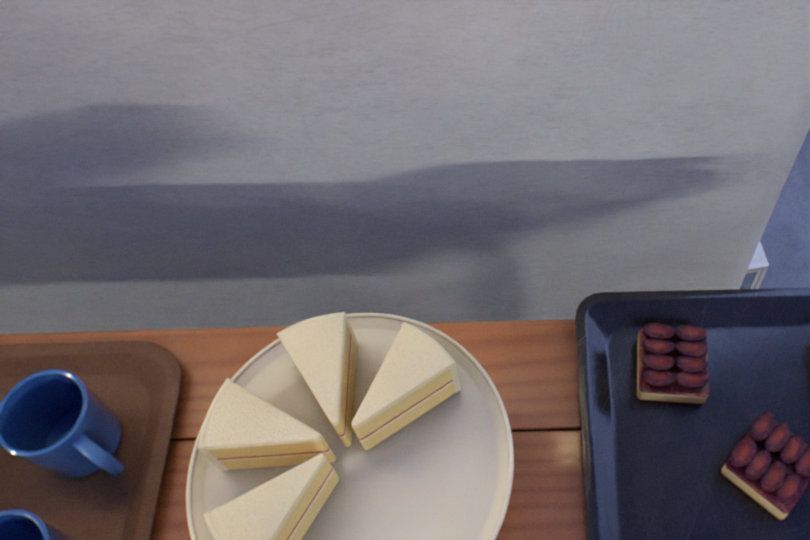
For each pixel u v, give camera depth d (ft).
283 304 4.877
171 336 3.220
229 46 3.106
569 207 4.079
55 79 3.257
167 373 3.085
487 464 2.609
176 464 2.980
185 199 3.952
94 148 3.620
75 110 3.412
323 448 2.498
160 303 4.834
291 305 4.895
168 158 3.690
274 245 4.320
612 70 3.266
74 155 3.656
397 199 3.976
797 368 3.112
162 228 4.157
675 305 3.185
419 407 2.625
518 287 4.760
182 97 3.353
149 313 4.938
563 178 3.882
